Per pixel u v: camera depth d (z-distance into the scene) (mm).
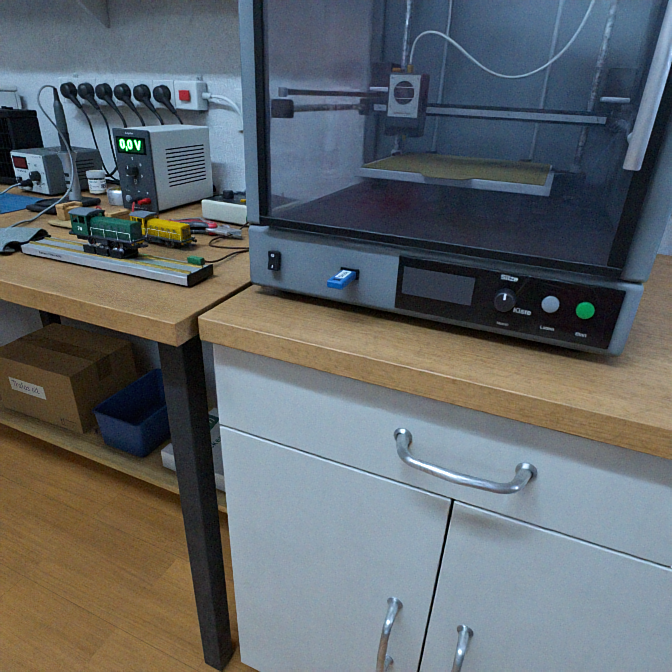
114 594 1061
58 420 1329
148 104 1108
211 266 662
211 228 847
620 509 463
